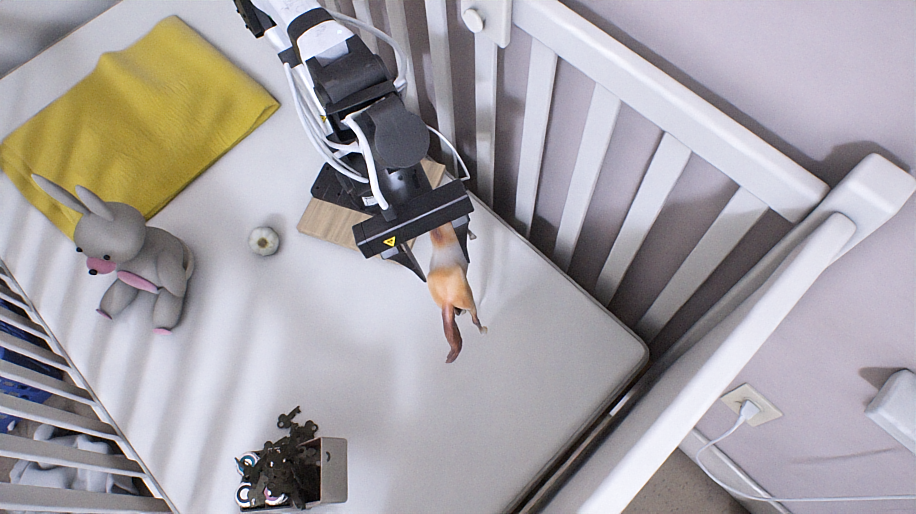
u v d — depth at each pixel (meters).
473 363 0.919
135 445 0.888
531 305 0.953
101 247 0.813
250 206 1.046
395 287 0.974
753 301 0.500
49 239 1.034
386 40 0.788
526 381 0.905
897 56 0.443
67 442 1.356
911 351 0.636
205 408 0.905
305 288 0.979
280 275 0.990
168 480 0.864
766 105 0.564
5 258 1.024
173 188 1.054
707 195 0.717
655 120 0.608
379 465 0.863
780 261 0.594
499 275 0.976
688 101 0.567
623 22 0.628
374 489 0.850
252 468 0.745
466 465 0.859
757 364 0.892
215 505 0.848
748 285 0.661
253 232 0.982
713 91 0.601
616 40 0.602
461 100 1.030
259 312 0.965
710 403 0.436
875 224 0.479
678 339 0.960
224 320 0.962
